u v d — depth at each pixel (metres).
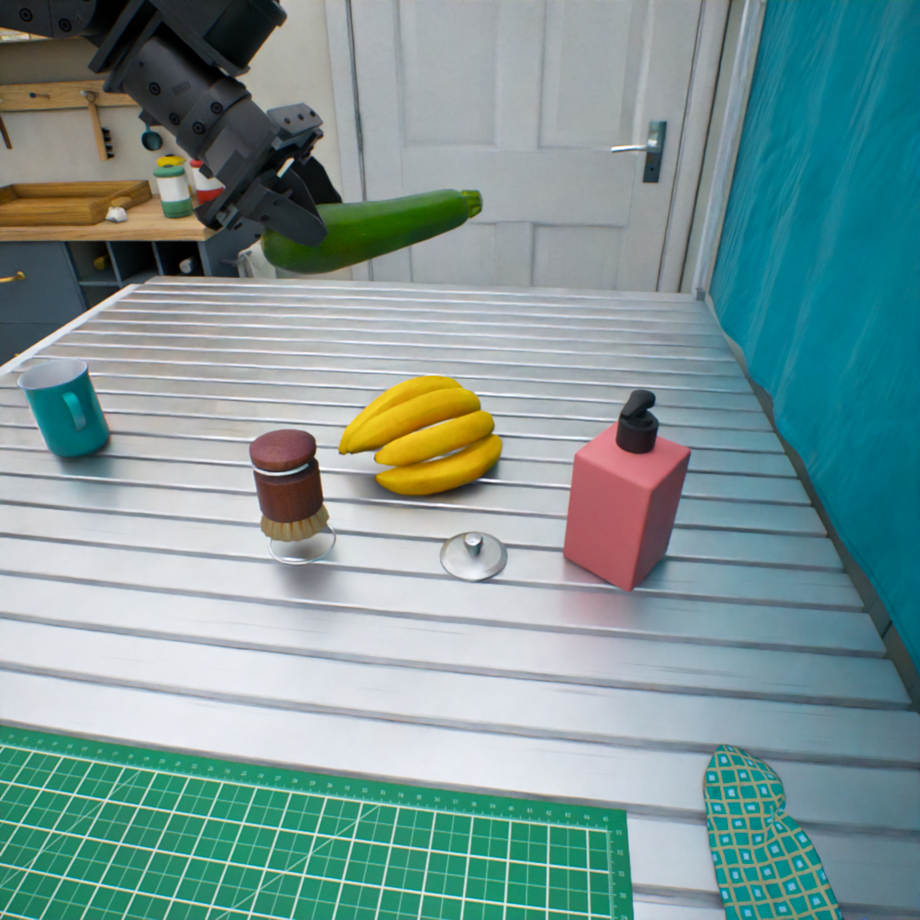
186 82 0.405
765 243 0.923
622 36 1.457
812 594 0.575
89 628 0.560
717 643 0.539
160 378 0.951
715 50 1.436
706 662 0.515
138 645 0.533
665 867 0.386
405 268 1.839
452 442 0.686
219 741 0.460
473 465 0.699
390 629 0.548
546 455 0.767
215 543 0.640
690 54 1.459
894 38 0.564
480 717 0.476
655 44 1.456
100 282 1.526
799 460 0.958
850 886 0.373
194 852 0.392
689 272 1.660
